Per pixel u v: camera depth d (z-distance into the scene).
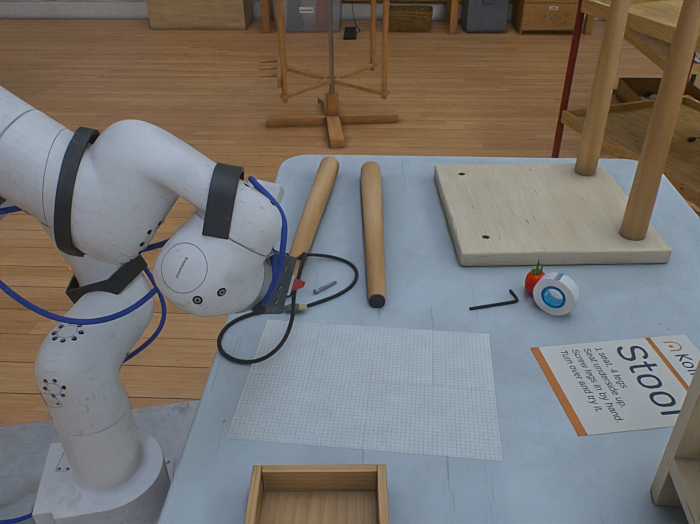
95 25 5.530
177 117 3.636
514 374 0.784
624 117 2.173
